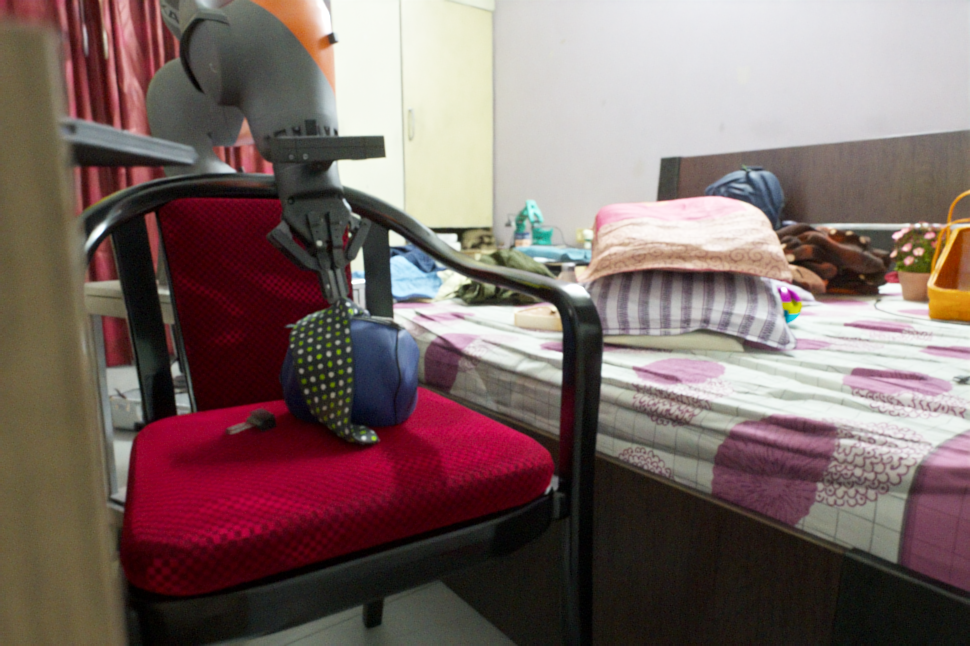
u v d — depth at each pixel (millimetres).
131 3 2975
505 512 643
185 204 885
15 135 117
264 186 950
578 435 686
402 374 702
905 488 603
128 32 2981
